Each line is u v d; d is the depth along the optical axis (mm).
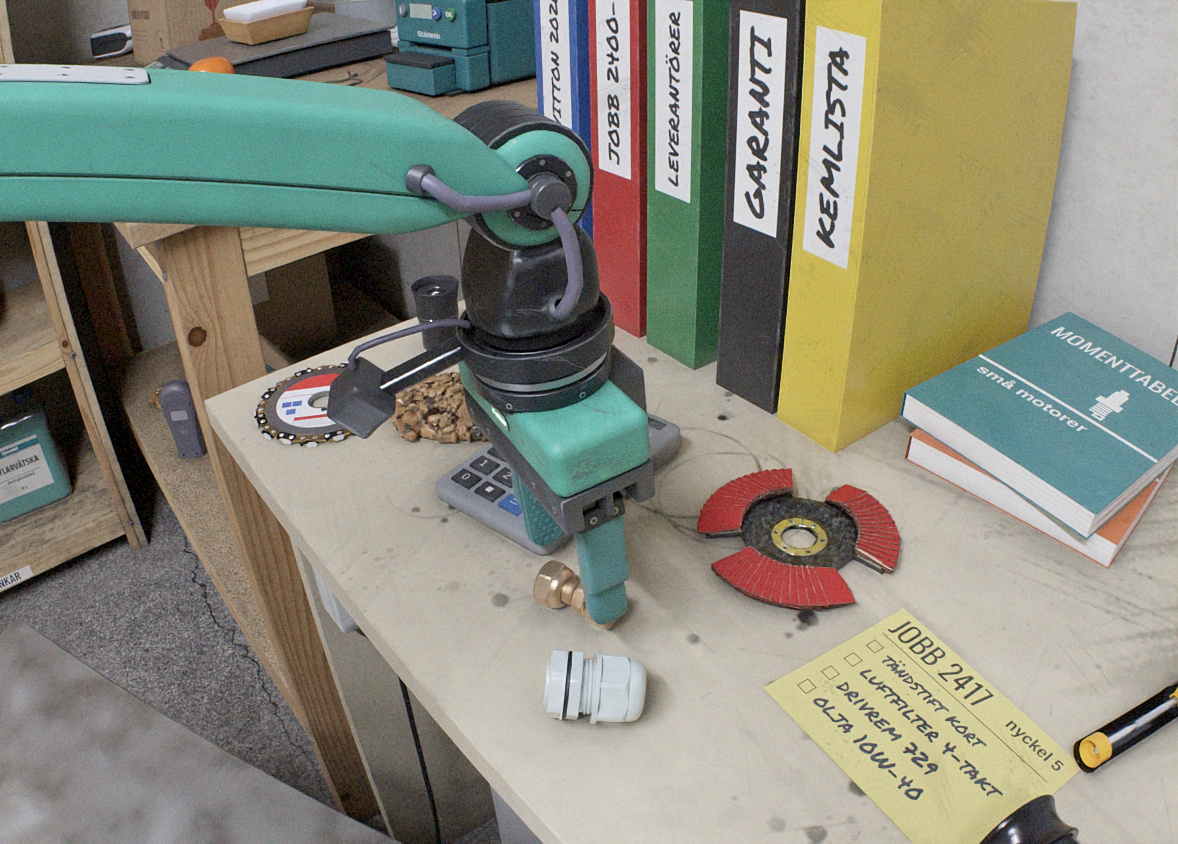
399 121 304
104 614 1541
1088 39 633
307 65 1049
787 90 552
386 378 406
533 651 505
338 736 1108
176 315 757
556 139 344
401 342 789
